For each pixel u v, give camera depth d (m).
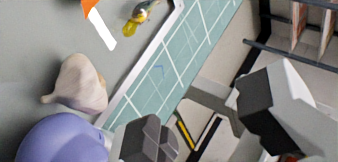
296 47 3.645
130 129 0.120
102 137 0.417
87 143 0.345
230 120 1.927
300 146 0.090
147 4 0.456
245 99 0.095
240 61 3.683
